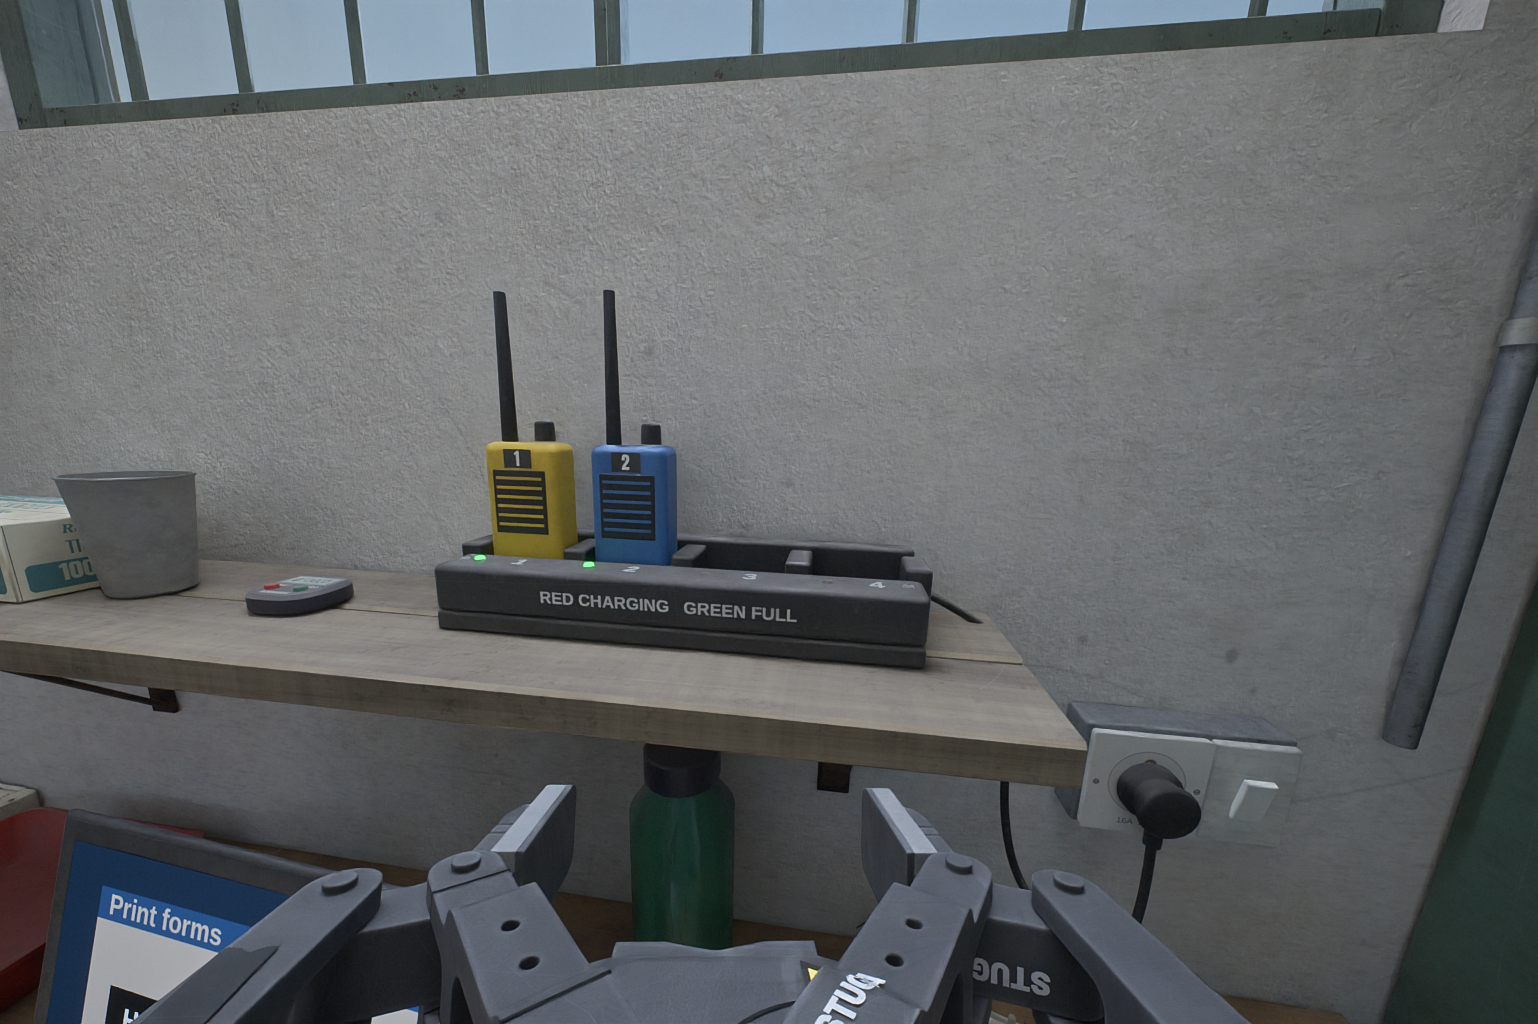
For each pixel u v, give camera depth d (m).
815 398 0.434
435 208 0.447
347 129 0.445
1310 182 0.357
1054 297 0.393
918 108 0.381
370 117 0.440
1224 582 0.417
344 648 0.346
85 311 0.518
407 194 0.448
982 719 0.279
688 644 0.353
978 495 0.430
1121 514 0.417
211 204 0.476
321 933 0.079
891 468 0.436
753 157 0.404
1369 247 0.360
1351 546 0.398
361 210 0.457
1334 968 0.468
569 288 0.445
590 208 0.429
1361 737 0.425
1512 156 0.339
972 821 0.491
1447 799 0.425
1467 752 0.416
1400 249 0.357
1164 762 0.407
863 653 0.336
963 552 0.442
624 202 0.424
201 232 0.483
